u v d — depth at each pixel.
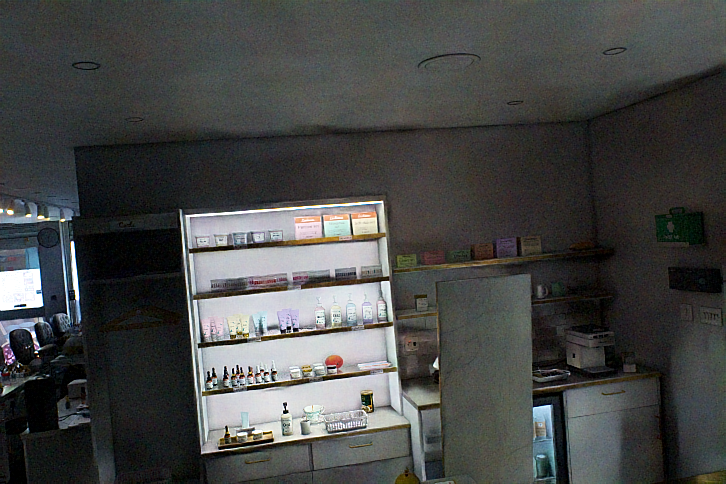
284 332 3.555
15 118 2.702
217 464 3.287
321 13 1.738
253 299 3.702
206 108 2.818
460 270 3.969
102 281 3.191
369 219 3.679
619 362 3.862
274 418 3.729
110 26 1.704
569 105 3.513
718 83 2.996
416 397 3.448
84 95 2.412
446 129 3.947
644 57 2.549
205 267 3.647
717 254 3.097
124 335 3.565
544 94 3.140
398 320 3.651
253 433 3.392
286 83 2.486
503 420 2.384
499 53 2.305
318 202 3.526
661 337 3.576
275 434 3.474
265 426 3.639
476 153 3.986
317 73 2.373
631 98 3.455
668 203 3.419
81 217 3.170
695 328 3.295
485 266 4.001
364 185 3.845
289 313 3.665
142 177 3.590
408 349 3.880
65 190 5.757
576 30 2.098
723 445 3.168
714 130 3.046
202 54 2.020
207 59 2.079
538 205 4.071
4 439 4.971
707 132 3.092
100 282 3.189
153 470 3.519
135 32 1.766
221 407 3.668
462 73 2.563
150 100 2.580
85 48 1.867
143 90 2.410
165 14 1.650
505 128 4.024
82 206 3.528
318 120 3.334
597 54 2.438
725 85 2.954
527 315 2.340
